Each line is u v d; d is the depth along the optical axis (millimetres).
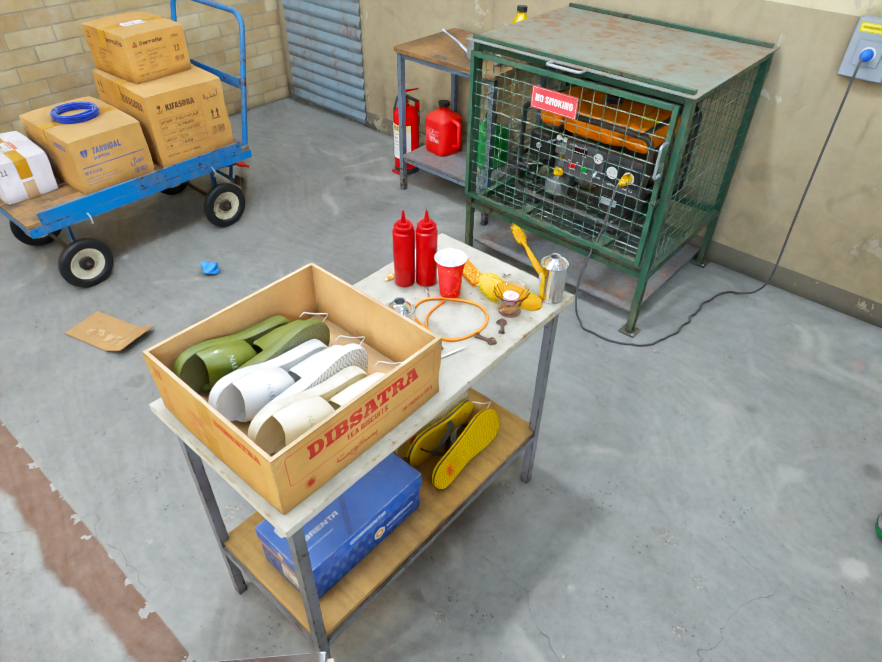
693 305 2853
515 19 2997
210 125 2997
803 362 2571
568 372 2505
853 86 2399
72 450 2171
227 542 1626
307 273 1447
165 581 1814
